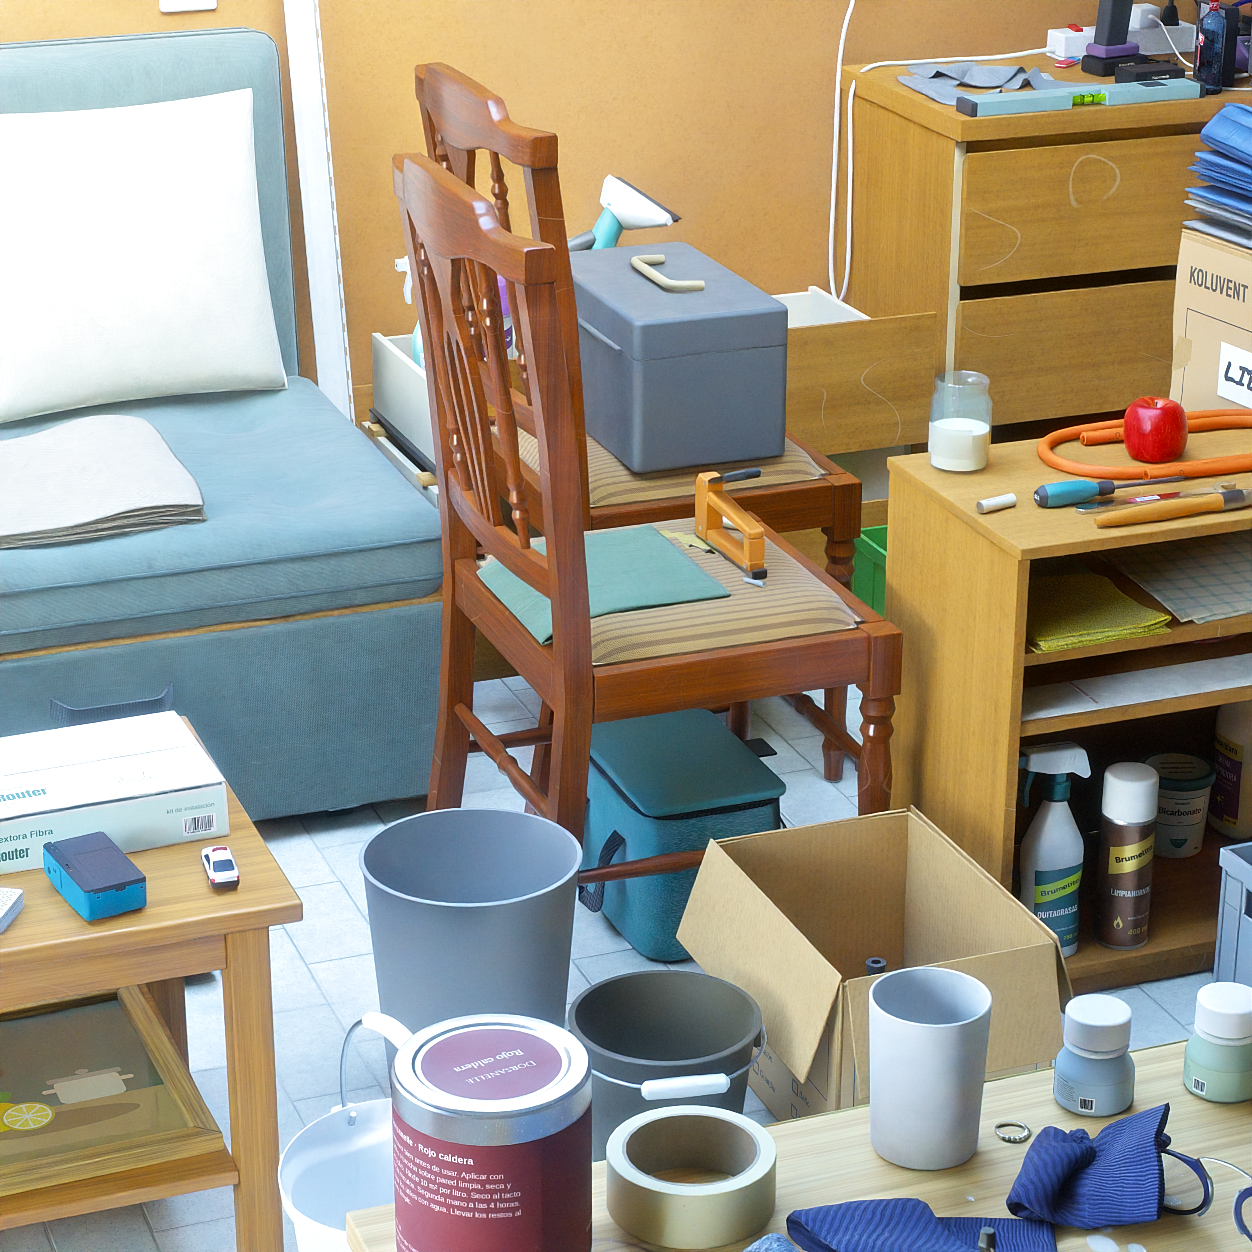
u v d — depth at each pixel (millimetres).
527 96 4642
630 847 3567
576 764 3345
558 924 3200
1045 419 5147
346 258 4628
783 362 3860
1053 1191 1721
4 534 3657
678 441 3845
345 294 4648
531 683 3425
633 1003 3183
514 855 3350
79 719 3693
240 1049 2876
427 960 3168
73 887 2792
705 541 3613
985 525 3326
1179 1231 1722
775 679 3398
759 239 4871
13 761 2973
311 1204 2780
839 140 4860
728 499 3559
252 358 4219
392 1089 1654
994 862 3420
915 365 4488
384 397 4539
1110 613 3406
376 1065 3376
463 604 3635
